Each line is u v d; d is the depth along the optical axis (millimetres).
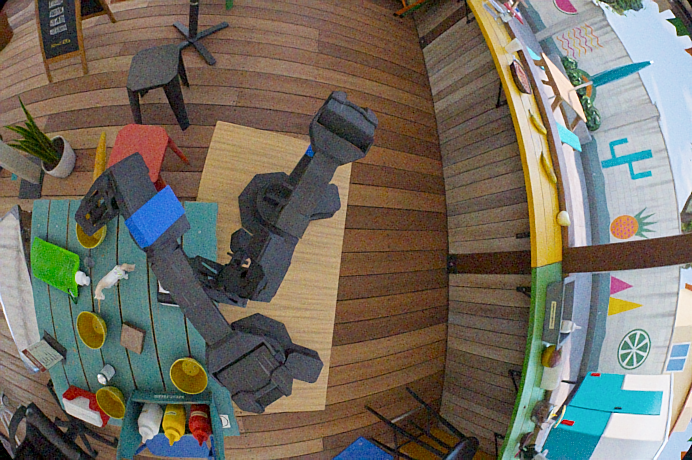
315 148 408
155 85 820
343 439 1465
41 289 357
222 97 1375
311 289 812
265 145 793
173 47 849
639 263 670
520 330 1344
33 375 494
